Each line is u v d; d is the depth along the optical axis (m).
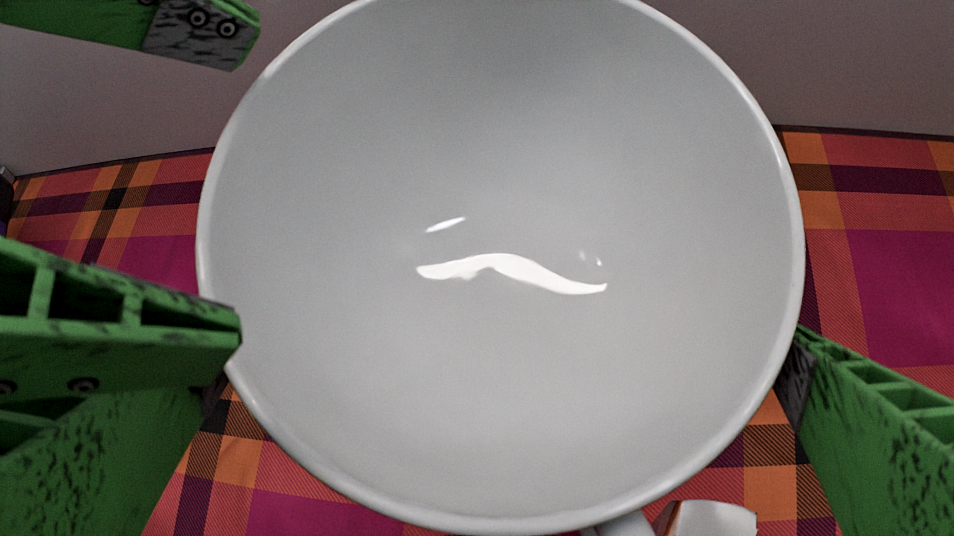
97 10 0.076
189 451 0.282
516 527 0.078
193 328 0.058
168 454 0.080
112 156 0.407
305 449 0.081
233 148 0.099
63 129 0.380
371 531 0.249
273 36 0.302
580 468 0.105
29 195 0.421
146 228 0.367
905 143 0.296
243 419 0.287
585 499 0.087
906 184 0.283
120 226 0.374
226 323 0.059
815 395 0.083
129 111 0.361
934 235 0.265
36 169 0.429
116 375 0.054
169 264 0.347
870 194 0.285
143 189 0.387
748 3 0.251
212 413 0.291
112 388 0.056
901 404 0.069
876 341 0.247
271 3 0.282
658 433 0.102
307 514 0.257
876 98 0.283
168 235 0.359
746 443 0.239
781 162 0.096
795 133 0.313
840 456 0.073
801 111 0.305
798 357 0.088
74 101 0.352
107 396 0.066
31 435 0.056
